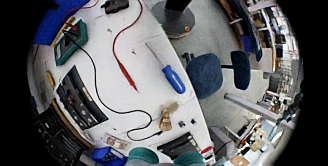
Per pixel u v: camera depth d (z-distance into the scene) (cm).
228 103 150.7
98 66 18.9
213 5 97.2
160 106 25.1
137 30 19.2
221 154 85.1
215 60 66.3
